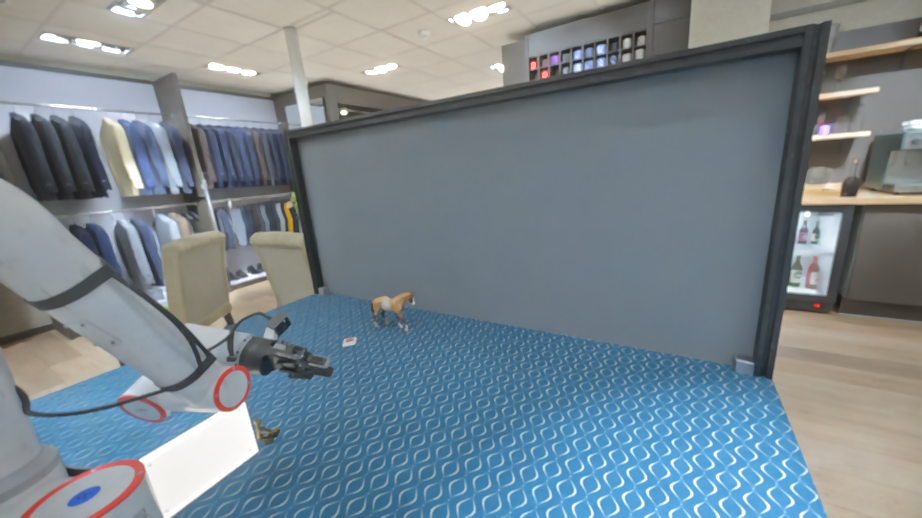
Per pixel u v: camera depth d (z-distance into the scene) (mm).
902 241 2380
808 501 584
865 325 2503
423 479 679
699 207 916
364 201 1536
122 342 472
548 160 1084
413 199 1394
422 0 2753
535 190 1129
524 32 3566
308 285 2189
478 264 1315
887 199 2339
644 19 2907
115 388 1076
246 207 4705
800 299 2724
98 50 3254
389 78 4897
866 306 2602
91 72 3611
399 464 718
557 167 1075
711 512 577
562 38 3255
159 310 480
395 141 1366
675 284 991
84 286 420
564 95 1013
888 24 2539
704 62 806
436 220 1363
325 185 1640
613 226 1036
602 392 895
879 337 2339
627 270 1048
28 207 382
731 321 944
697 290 967
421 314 1472
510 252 1233
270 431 802
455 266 1373
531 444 745
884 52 2531
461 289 1386
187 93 4324
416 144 1320
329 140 1551
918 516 1216
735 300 928
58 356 2937
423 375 1027
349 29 3191
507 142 1136
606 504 603
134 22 2773
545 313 1224
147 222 4081
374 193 1494
